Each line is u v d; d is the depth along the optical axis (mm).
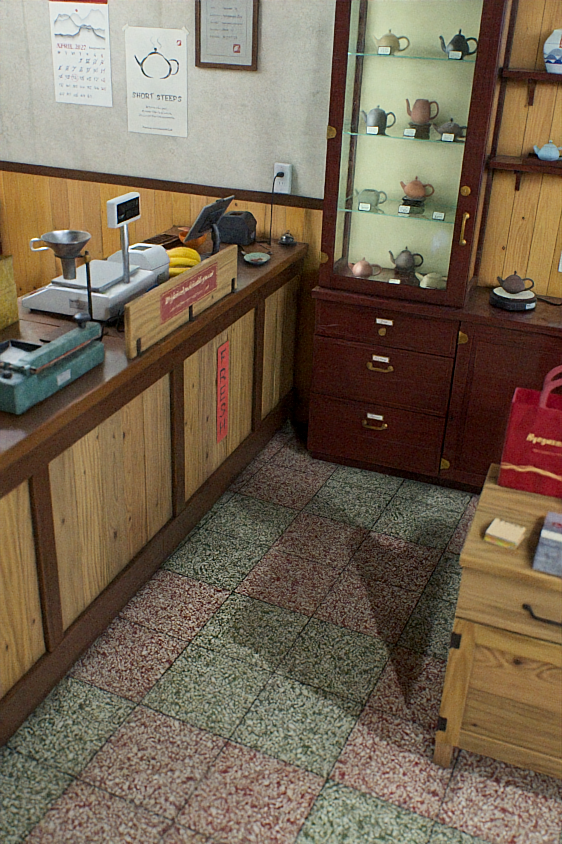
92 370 2469
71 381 2394
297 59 3564
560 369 2247
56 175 4176
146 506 2894
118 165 4051
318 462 3897
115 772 2308
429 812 2235
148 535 2946
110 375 2442
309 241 3854
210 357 3155
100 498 2578
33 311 2894
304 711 2534
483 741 2247
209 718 2494
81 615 2589
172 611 2917
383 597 3034
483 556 2030
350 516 3501
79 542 2516
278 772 2330
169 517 3087
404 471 3782
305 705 2555
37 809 2194
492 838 2174
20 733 2414
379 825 2194
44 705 2512
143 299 2551
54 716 2476
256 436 3742
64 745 2383
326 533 3382
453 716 2249
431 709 2562
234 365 3395
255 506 3539
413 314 3413
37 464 2187
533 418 2220
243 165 3832
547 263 3508
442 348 3427
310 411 3759
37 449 2174
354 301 3456
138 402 2693
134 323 2526
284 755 2384
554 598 2001
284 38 3548
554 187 3382
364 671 2695
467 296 3418
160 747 2391
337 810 2229
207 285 2959
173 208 4028
